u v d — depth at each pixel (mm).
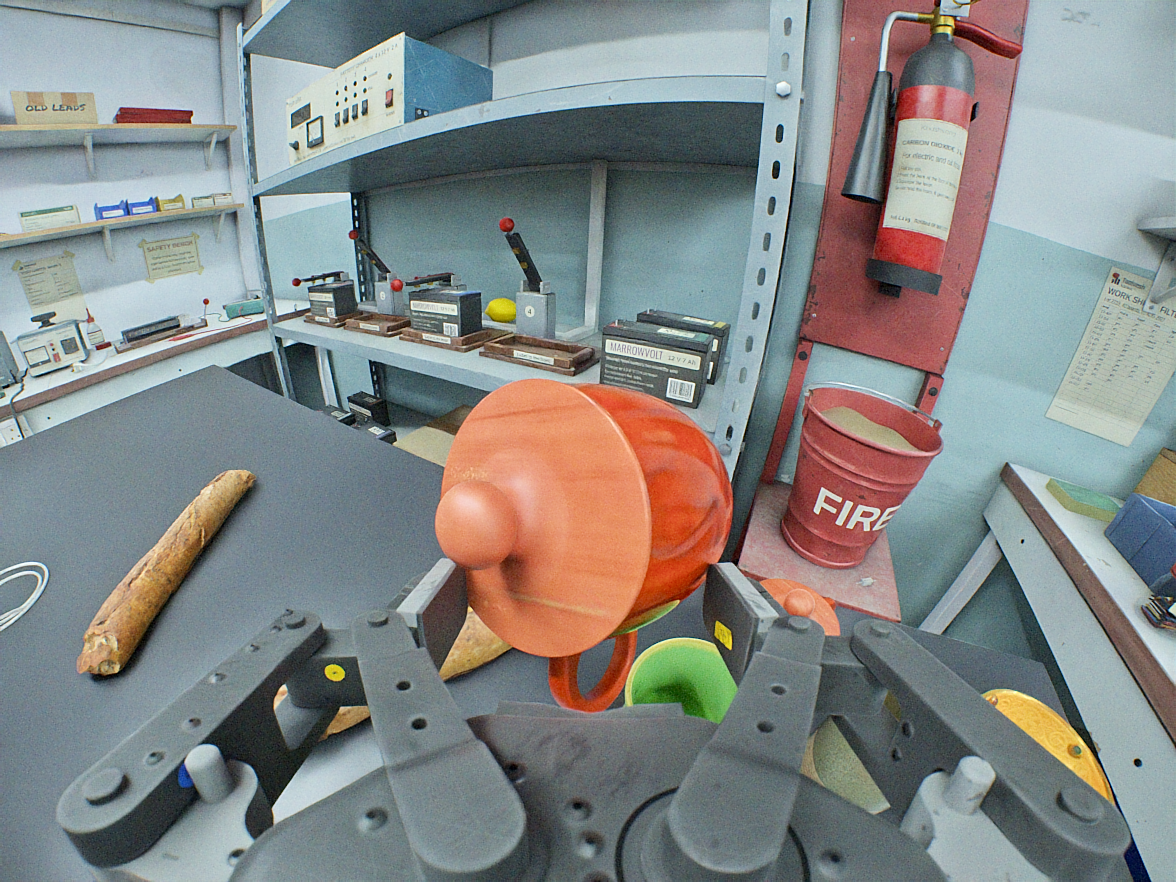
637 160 707
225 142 1313
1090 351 415
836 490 550
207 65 1084
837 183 557
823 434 549
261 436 631
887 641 65
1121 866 99
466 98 643
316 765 215
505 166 837
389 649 69
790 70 276
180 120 1003
